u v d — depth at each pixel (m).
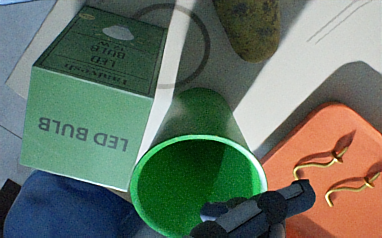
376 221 0.418
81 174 0.253
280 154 0.382
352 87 0.354
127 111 0.233
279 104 0.362
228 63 0.346
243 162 0.314
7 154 1.303
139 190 0.281
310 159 0.384
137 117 0.235
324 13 0.326
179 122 0.284
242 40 0.301
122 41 0.283
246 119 0.369
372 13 0.325
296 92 0.357
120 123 0.237
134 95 0.229
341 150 0.370
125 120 0.236
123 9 0.326
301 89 0.356
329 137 0.373
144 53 0.278
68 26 0.280
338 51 0.340
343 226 0.421
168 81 0.354
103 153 0.246
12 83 0.356
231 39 0.306
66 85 0.226
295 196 0.188
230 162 0.335
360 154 0.381
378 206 0.409
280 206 0.184
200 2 0.323
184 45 0.339
